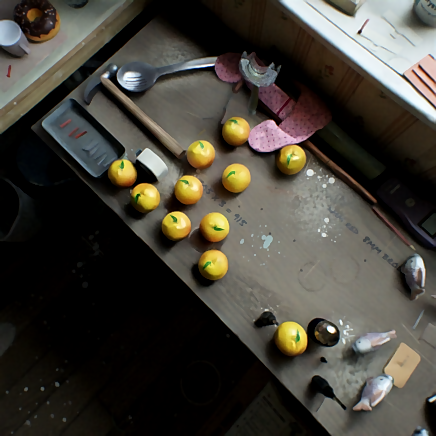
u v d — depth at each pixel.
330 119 0.758
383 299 0.732
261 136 0.790
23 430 1.436
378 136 0.767
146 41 0.869
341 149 0.778
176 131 0.819
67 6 0.891
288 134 0.794
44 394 1.459
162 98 0.837
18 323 1.518
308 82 0.805
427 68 0.608
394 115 0.689
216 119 0.823
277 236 0.763
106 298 1.530
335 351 0.713
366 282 0.740
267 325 0.726
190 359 1.472
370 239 0.758
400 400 0.694
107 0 0.893
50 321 1.517
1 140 1.622
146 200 0.726
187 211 0.779
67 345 1.495
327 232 0.763
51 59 0.863
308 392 0.699
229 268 0.751
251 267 0.751
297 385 0.702
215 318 1.503
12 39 0.858
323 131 0.781
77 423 1.435
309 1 0.645
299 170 0.757
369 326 0.722
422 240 0.742
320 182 0.786
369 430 0.685
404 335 0.717
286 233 0.764
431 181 0.755
